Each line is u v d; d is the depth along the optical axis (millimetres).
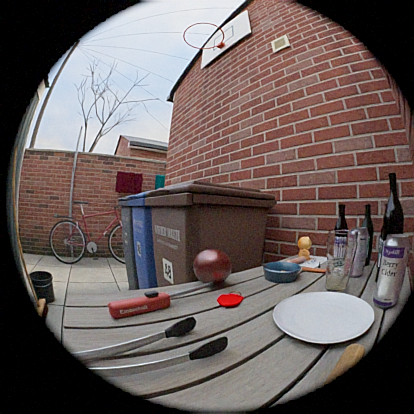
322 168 856
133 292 376
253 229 883
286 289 430
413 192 464
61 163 2407
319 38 751
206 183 761
